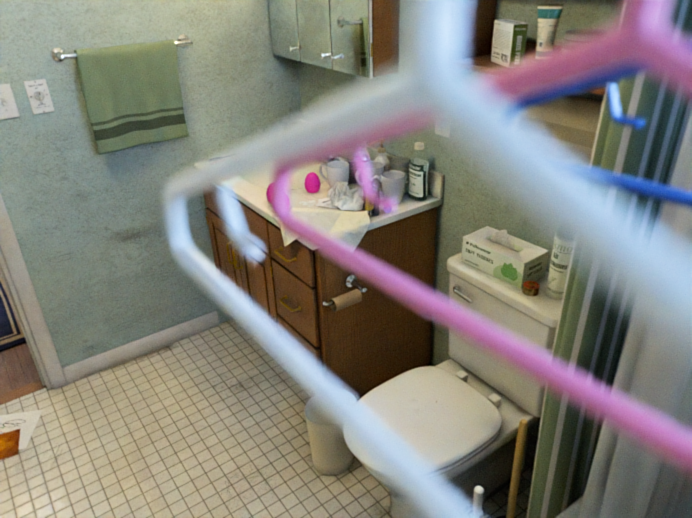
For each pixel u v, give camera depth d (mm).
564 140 1498
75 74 2094
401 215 1972
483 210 1924
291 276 2014
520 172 109
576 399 223
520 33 1470
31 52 1992
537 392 1680
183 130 2311
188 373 2555
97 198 2303
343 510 1916
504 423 1713
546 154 108
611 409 213
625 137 1006
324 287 1909
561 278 1563
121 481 2053
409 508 1755
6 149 2057
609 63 174
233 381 2498
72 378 2519
